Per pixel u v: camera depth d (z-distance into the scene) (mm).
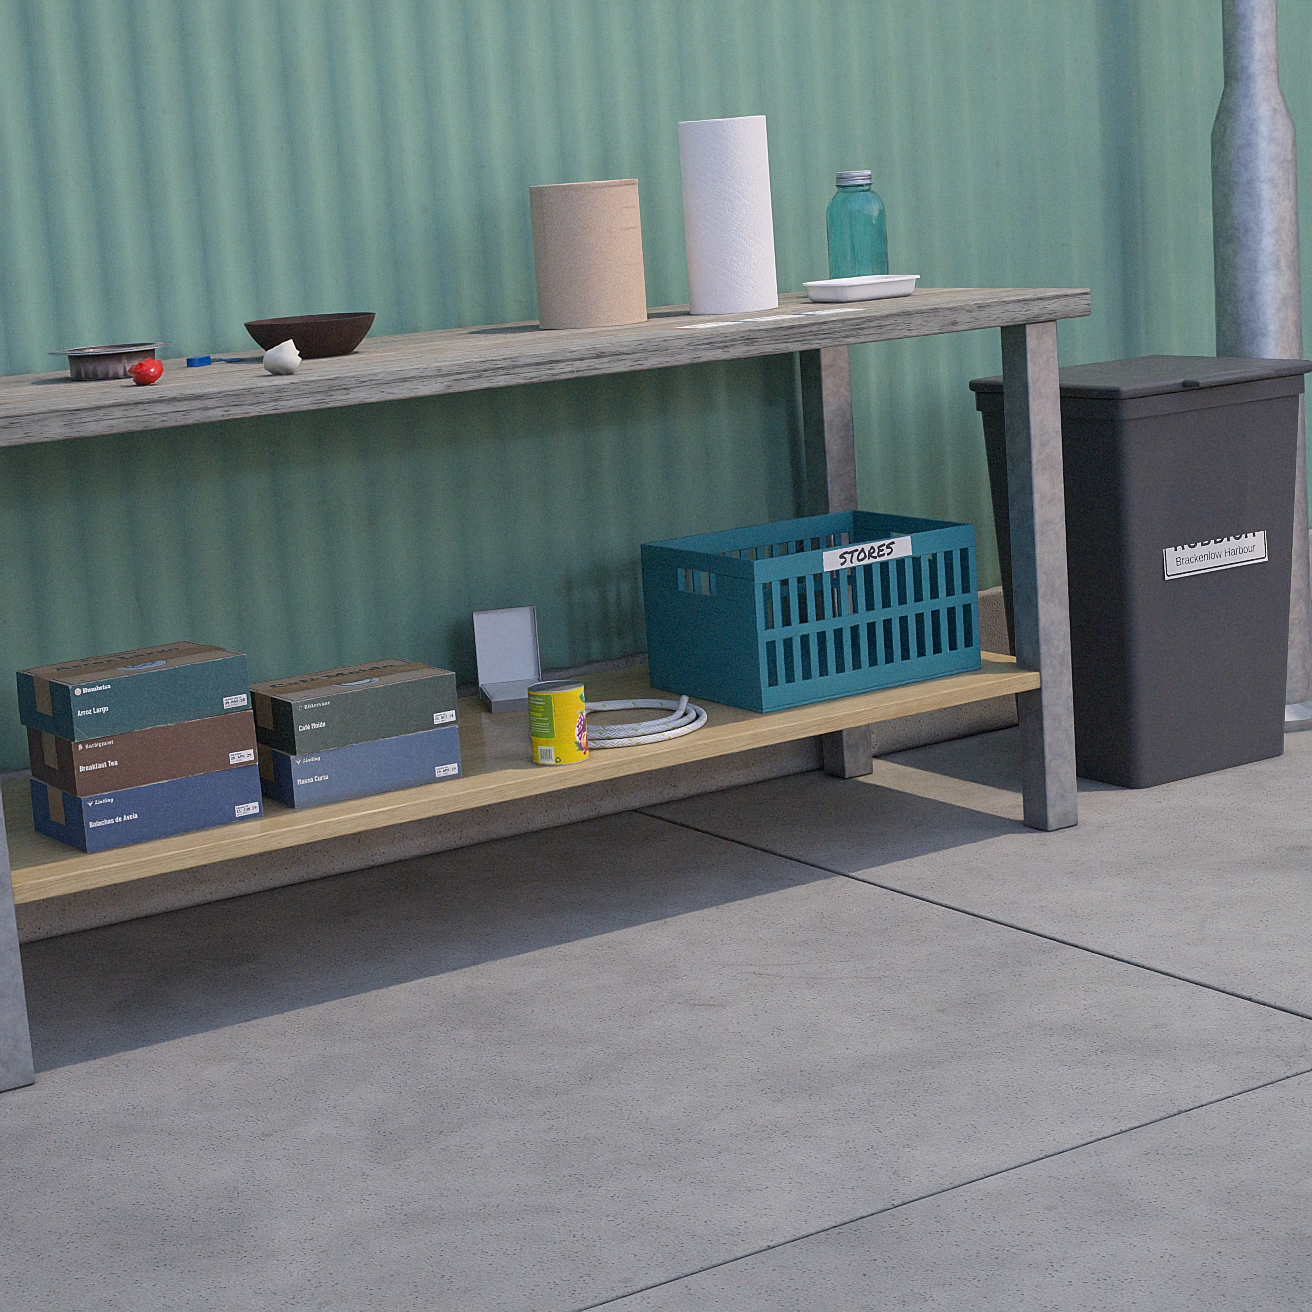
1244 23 4456
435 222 4091
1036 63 4678
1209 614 4303
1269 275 4502
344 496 4055
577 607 4301
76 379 3542
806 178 4443
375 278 4045
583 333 3762
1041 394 3958
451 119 4081
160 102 3829
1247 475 4298
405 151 4042
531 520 4242
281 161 3951
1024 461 3977
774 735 3775
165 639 3927
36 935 3857
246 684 3430
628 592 4357
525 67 4131
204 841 3350
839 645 4294
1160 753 4294
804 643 4256
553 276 3884
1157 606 4239
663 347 3575
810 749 4557
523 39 4124
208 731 3402
